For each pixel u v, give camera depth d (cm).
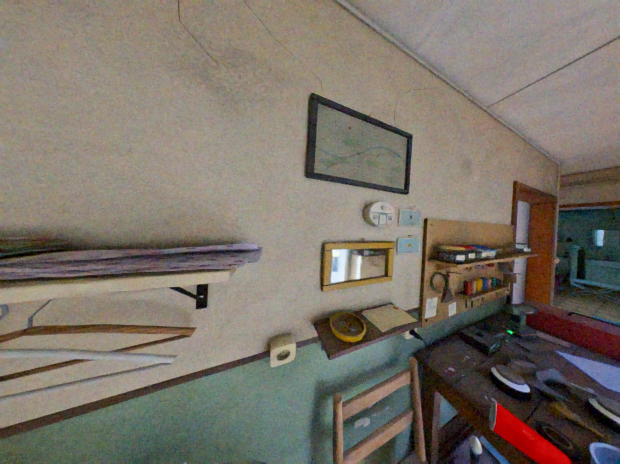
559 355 63.4
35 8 23.5
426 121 62.7
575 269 291.9
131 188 28.2
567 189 170.8
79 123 25.5
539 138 107.4
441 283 67.2
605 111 82.2
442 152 67.8
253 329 37.4
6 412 23.3
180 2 30.4
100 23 26.2
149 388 29.8
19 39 23.0
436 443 57.3
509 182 98.7
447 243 68.4
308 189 42.4
